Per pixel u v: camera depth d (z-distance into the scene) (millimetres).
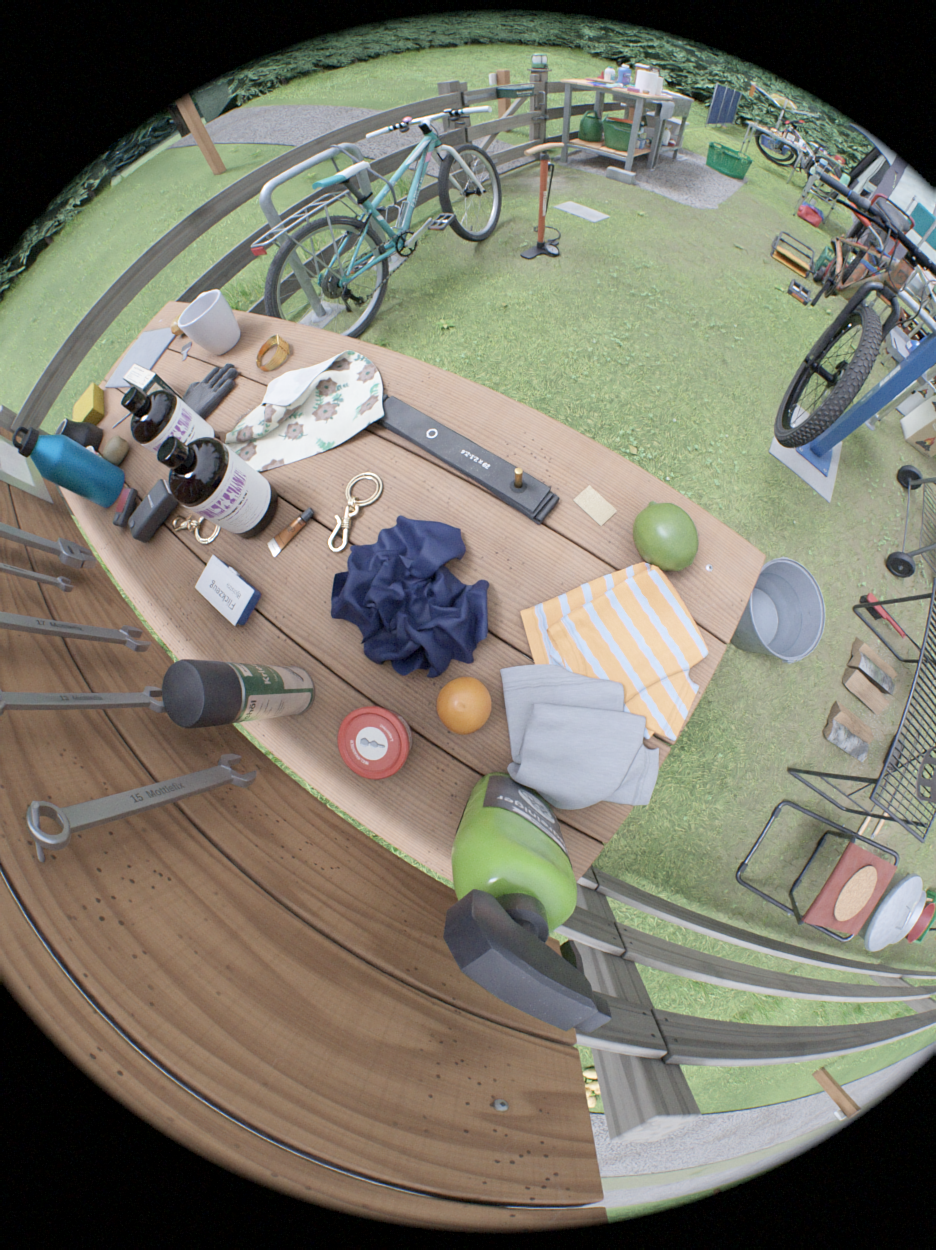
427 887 291
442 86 675
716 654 390
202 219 651
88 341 628
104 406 479
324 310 1380
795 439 729
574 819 374
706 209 1526
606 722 366
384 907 234
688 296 1374
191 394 437
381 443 429
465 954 129
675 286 1384
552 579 404
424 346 1349
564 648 388
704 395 1294
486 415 430
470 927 137
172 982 79
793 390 863
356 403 436
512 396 1303
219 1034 70
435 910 264
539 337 1340
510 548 409
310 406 439
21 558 202
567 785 345
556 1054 147
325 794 383
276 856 215
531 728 371
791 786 1109
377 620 380
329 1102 65
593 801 353
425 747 387
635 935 679
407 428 415
